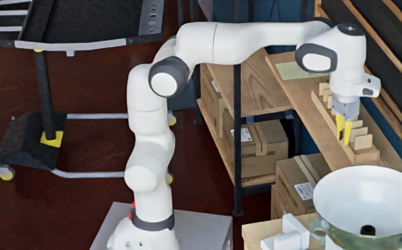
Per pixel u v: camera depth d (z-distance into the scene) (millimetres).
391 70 3148
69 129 4959
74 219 4344
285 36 2617
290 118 4104
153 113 2713
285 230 2753
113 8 4460
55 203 4446
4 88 5321
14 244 4209
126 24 4322
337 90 2543
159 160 2787
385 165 3179
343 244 2504
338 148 3267
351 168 2678
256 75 4339
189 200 4438
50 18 4395
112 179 4589
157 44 5693
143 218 2922
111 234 3096
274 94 4200
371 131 3348
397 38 3059
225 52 2544
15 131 4728
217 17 5699
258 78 4317
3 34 4278
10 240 4233
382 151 3246
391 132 3266
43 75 4493
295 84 3624
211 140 4840
